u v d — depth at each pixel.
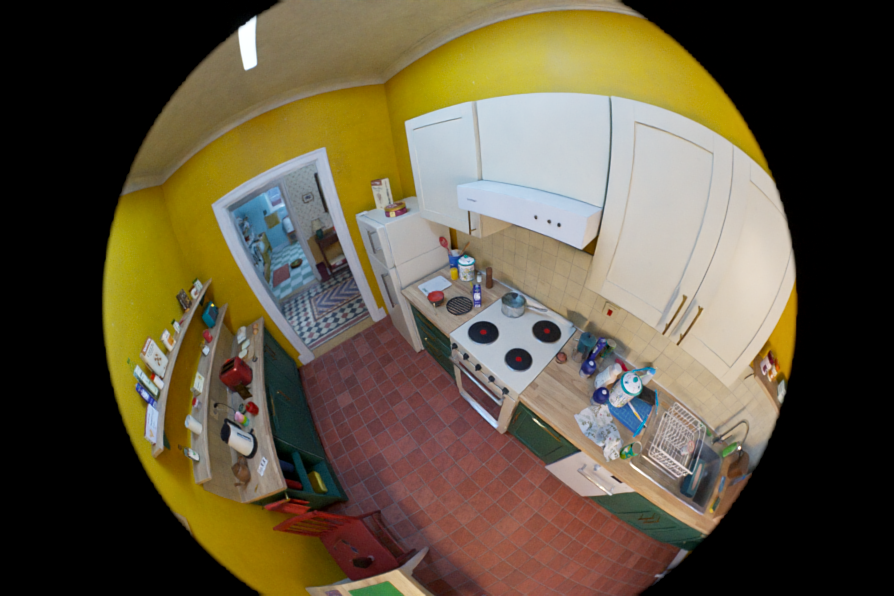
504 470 1.335
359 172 1.731
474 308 1.449
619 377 0.905
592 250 0.912
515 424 1.277
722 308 0.265
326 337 2.624
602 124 0.371
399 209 1.440
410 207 1.609
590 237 0.565
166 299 0.524
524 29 0.348
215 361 0.990
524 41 0.417
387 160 1.833
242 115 0.636
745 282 0.160
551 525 0.882
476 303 1.428
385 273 1.709
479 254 1.665
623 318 0.902
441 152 0.966
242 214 4.463
